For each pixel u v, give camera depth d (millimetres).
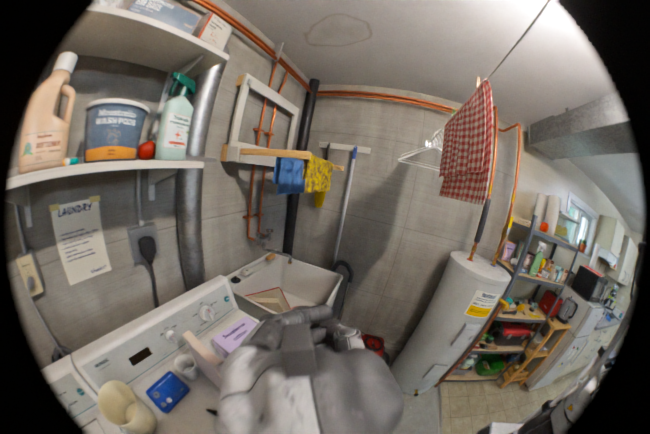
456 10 217
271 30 569
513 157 836
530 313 716
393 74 883
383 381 74
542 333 660
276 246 1429
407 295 1334
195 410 208
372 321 1483
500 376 764
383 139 1188
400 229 1270
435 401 815
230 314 612
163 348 314
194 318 458
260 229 1174
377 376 77
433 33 408
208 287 554
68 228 146
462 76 621
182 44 200
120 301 332
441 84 799
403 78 895
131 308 376
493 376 823
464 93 774
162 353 303
